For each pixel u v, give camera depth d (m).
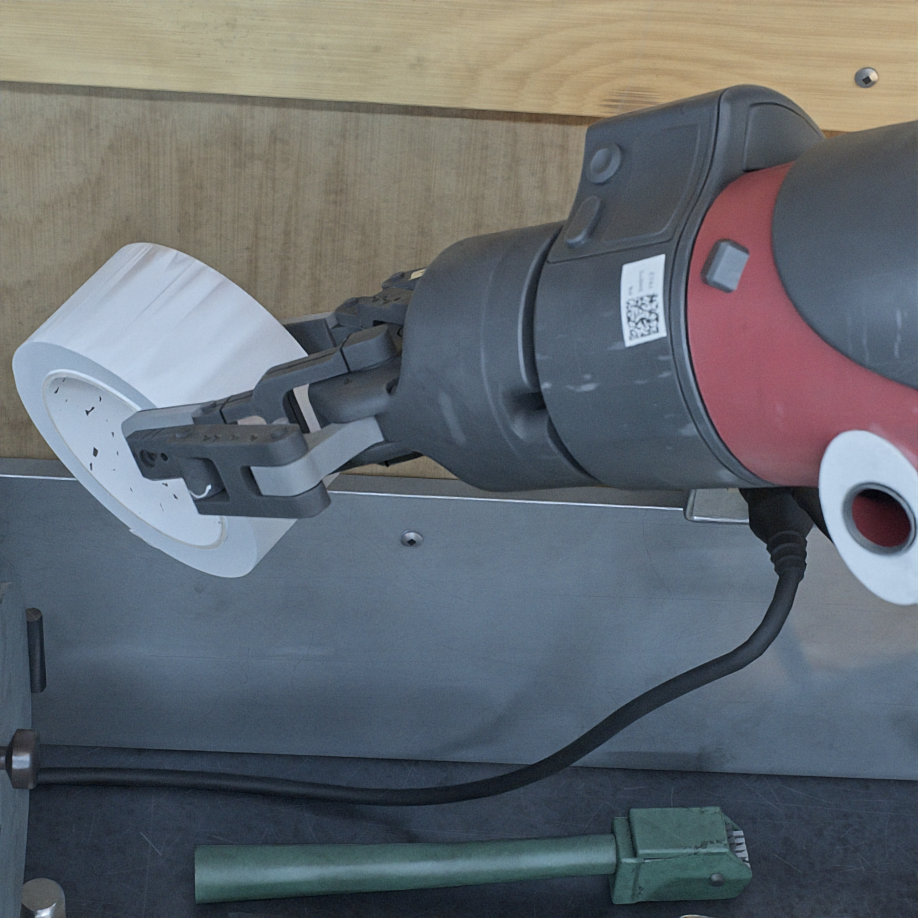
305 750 1.124
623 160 0.639
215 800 1.101
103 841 1.078
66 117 0.903
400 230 0.941
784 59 0.867
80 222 0.935
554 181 0.926
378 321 0.742
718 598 1.061
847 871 1.101
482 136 0.912
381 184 0.926
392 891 1.070
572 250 0.630
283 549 1.036
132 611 1.060
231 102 0.900
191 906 1.055
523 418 0.647
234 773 1.114
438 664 1.086
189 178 0.922
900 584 0.579
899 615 1.070
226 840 1.084
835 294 0.556
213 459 0.684
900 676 1.097
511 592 1.056
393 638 1.074
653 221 0.615
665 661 1.087
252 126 0.907
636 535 1.034
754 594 1.060
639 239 0.613
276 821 1.095
